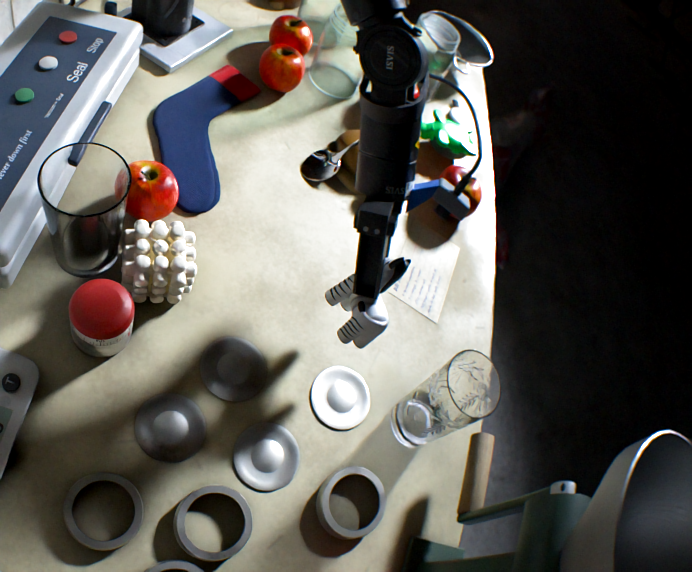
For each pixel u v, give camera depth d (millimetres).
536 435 1428
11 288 622
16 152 592
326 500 515
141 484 535
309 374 588
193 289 628
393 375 589
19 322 605
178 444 552
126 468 542
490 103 2075
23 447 547
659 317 1631
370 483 535
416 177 715
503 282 1668
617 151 2056
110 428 559
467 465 493
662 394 1475
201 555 492
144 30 795
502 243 1603
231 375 583
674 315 1638
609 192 1914
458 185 451
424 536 508
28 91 628
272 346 601
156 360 591
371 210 451
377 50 428
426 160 731
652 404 1458
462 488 485
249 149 719
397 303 628
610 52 2528
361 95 459
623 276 1711
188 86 766
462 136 700
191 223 665
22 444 549
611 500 213
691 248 1822
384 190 477
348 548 506
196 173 689
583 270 1710
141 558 503
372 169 477
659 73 2575
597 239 1784
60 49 668
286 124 743
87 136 633
